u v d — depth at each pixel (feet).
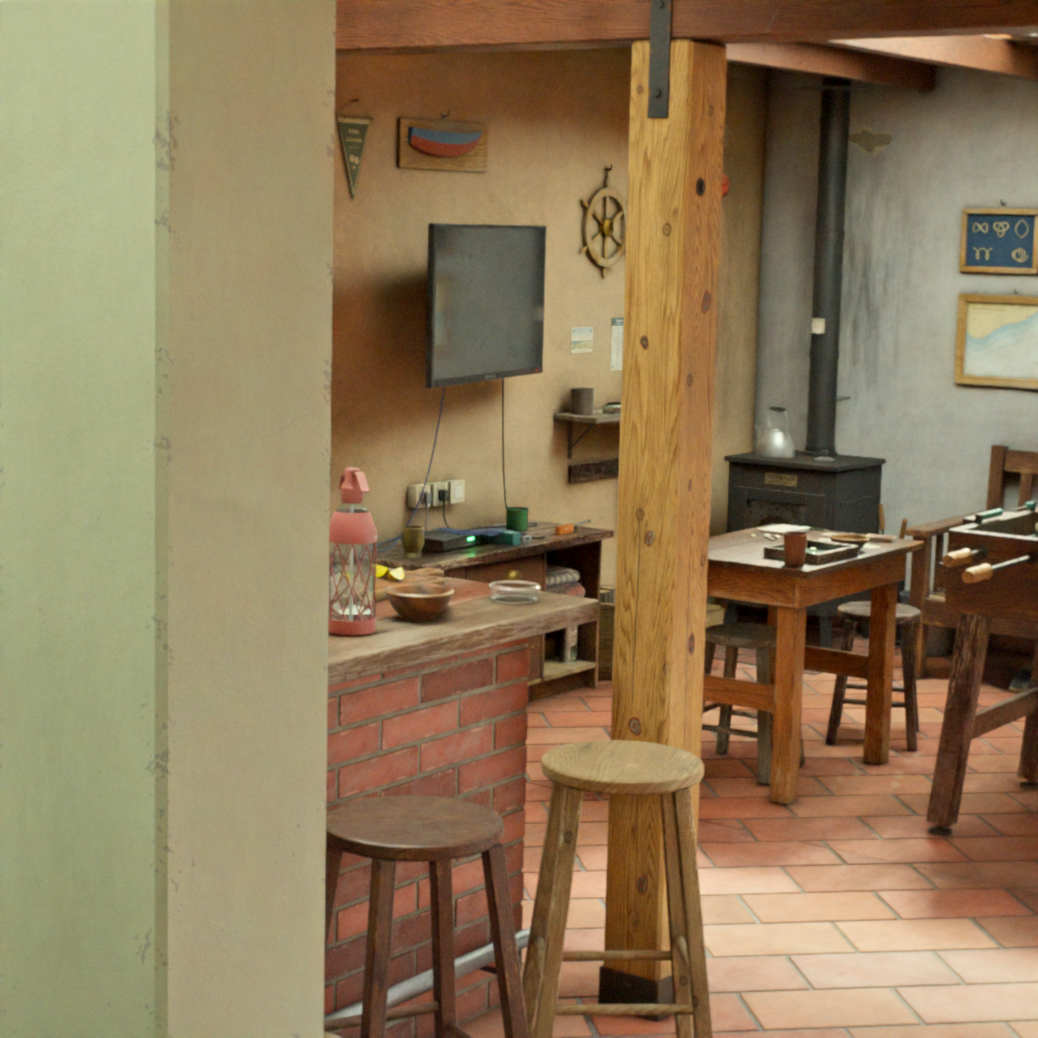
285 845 5.437
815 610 28.224
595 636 25.625
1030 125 27.722
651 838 14.879
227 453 5.114
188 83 4.882
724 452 30.026
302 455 5.336
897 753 22.903
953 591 19.437
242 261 5.088
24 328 5.174
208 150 4.957
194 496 5.037
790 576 20.233
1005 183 28.005
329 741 13.362
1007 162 27.960
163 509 4.970
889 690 22.324
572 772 13.139
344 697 13.435
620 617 14.849
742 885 18.158
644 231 14.414
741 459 28.589
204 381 5.025
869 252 29.279
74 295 5.057
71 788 5.240
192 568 5.057
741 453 29.103
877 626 22.186
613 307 27.334
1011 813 20.659
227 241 5.039
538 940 13.971
